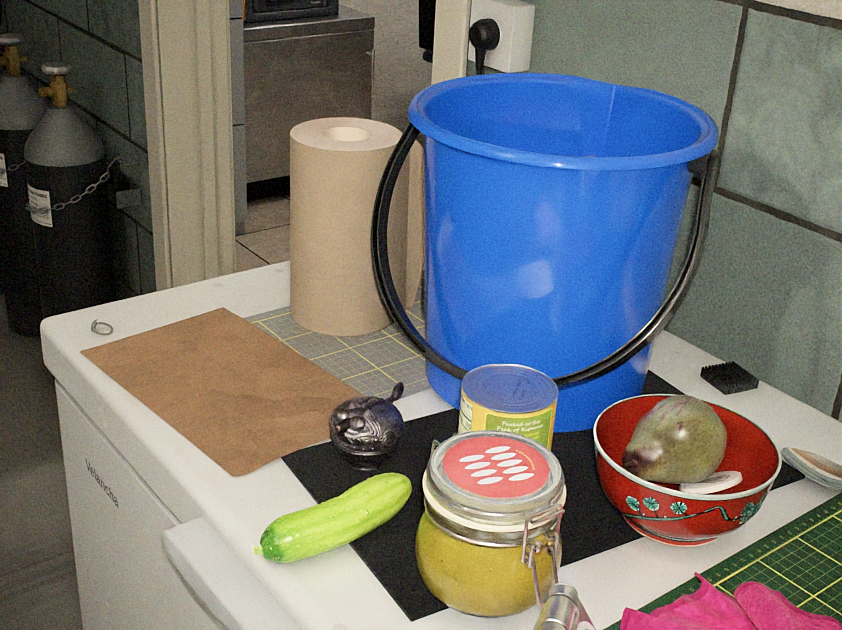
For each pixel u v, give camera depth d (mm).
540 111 1095
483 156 872
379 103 4450
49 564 2093
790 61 1086
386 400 934
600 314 940
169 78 2291
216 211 2486
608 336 956
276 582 808
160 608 1057
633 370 1001
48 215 2477
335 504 825
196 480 909
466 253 941
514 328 947
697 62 1177
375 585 803
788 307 1156
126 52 2401
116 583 1158
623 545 860
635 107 1061
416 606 781
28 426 2512
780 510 912
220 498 887
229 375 1061
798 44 1074
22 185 2698
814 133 1083
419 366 1093
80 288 2561
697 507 805
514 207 895
